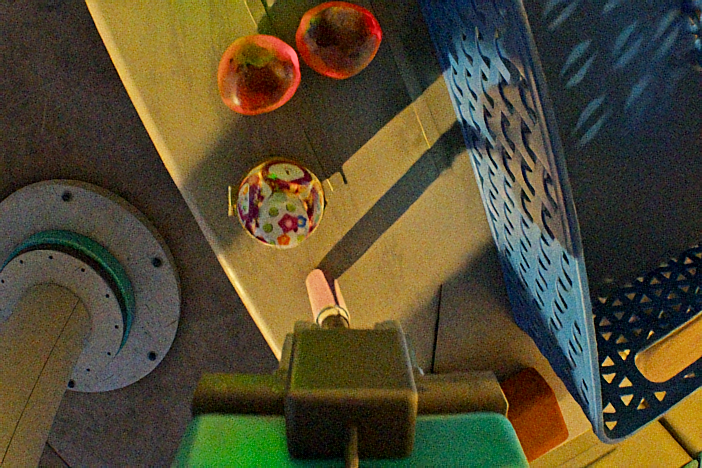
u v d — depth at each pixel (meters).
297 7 0.253
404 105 0.280
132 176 1.080
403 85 0.276
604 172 0.309
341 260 0.305
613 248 0.330
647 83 0.293
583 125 0.295
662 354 0.336
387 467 0.124
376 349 0.140
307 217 0.228
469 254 0.319
